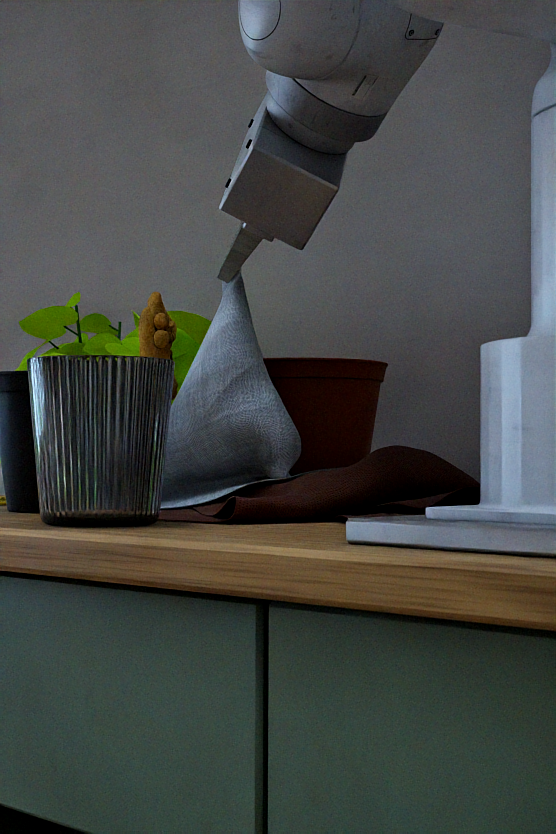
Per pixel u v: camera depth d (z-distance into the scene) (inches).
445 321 40.53
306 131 30.82
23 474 32.85
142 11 50.87
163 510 31.90
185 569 22.24
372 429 38.58
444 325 40.55
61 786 25.71
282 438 32.43
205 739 22.93
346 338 43.29
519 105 38.86
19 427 32.72
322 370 36.73
